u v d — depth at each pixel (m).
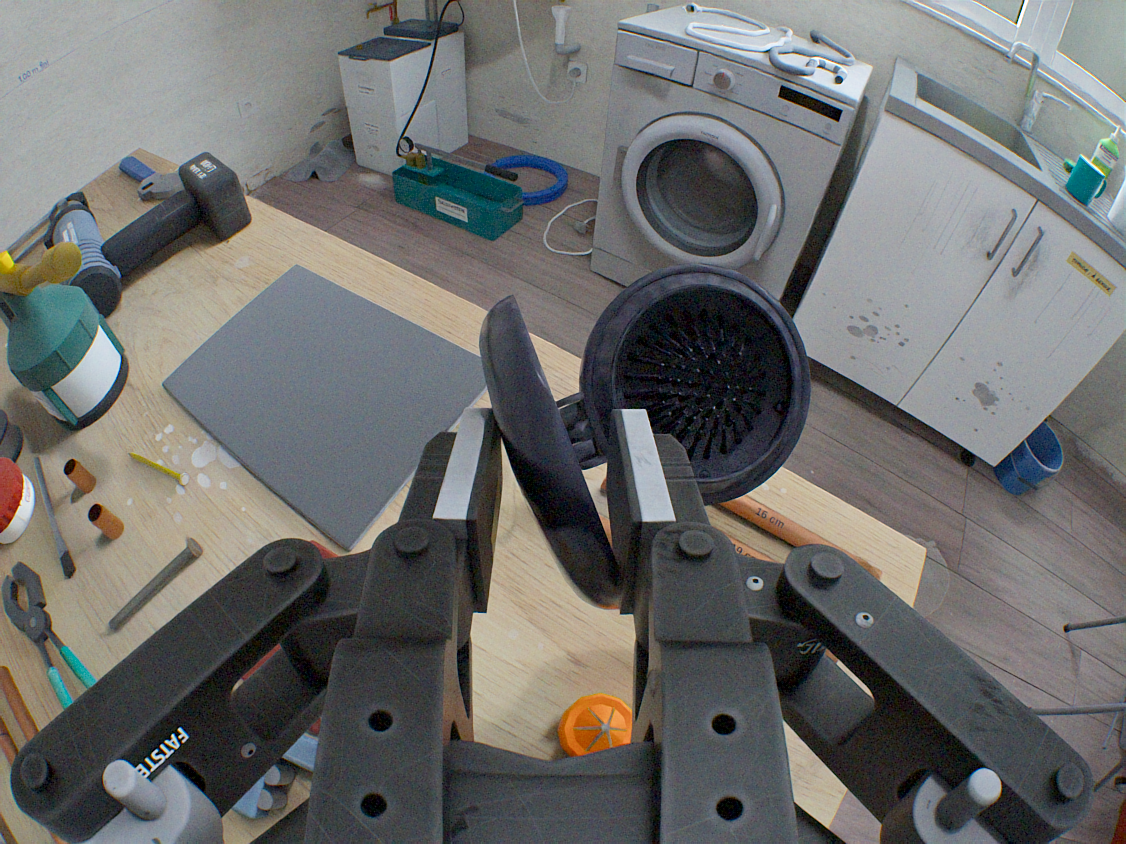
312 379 0.379
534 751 0.250
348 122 2.335
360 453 0.345
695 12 1.198
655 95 1.190
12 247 0.499
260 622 0.057
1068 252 0.784
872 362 1.343
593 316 1.653
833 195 1.633
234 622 0.057
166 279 0.455
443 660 0.050
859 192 1.055
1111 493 1.331
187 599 0.279
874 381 1.378
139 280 0.455
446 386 0.381
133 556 0.289
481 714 0.261
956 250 0.986
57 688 0.212
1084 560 1.174
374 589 0.064
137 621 0.263
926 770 0.051
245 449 0.340
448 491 0.084
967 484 1.350
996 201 0.845
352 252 0.478
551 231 1.903
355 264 0.467
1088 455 1.437
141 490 0.319
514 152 2.259
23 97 0.901
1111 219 0.734
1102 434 1.397
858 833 0.800
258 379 0.376
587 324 1.631
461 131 2.215
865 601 0.061
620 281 1.719
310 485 0.328
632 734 0.068
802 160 1.098
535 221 1.936
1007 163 0.770
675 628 0.060
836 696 0.068
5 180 0.994
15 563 0.263
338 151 2.208
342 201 1.998
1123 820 0.569
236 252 0.479
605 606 0.102
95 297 0.392
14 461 0.313
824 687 0.070
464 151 2.255
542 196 1.974
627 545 0.083
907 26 1.072
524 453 0.089
